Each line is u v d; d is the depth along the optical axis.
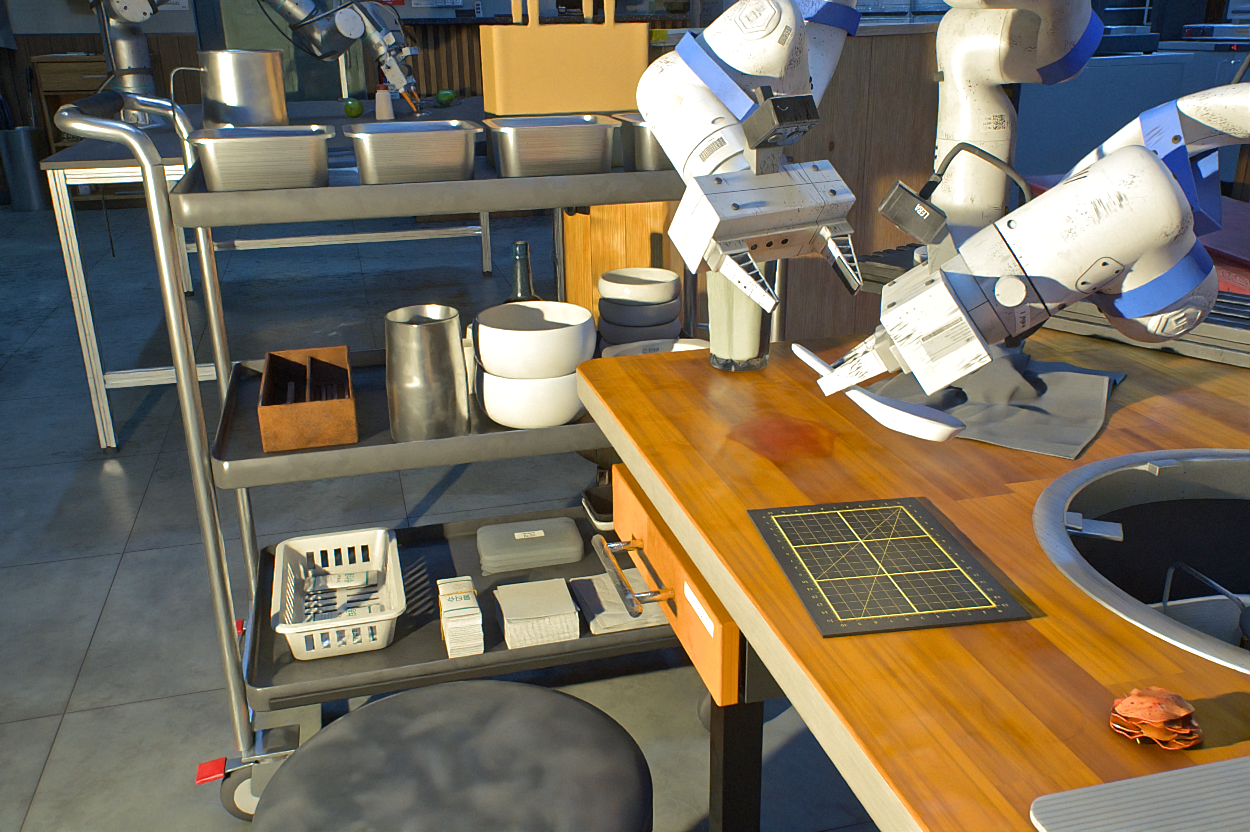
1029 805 0.520
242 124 1.444
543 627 1.615
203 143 1.280
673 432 0.988
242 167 1.297
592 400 1.113
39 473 2.805
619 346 1.665
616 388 1.108
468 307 4.340
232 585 2.231
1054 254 0.717
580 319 1.590
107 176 2.706
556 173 1.394
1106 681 0.614
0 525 2.520
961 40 1.309
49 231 6.043
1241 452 0.915
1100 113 4.996
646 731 1.753
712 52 0.911
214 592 1.444
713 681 0.837
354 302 4.445
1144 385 1.089
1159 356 1.178
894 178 2.559
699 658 0.867
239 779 1.538
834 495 0.854
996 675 0.621
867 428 0.990
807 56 0.939
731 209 0.837
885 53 2.416
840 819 1.557
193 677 1.922
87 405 3.296
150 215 1.278
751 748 1.303
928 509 0.828
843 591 0.708
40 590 2.228
